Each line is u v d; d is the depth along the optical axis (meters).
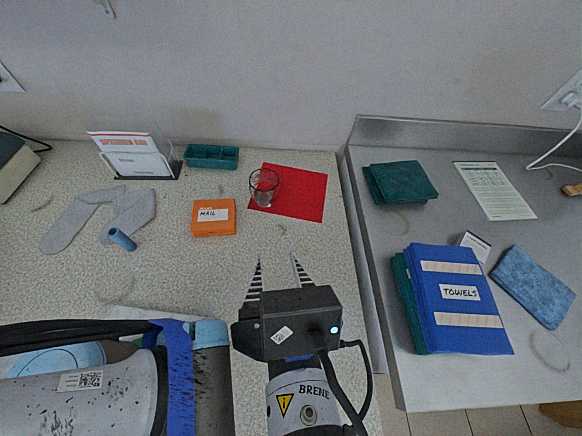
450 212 0.608
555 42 0.499
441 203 0.622
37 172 0.625
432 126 0.667
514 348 0.439
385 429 1.036
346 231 0.598
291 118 0.656
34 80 0.549
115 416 0.138
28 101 0.593
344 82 0.572
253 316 0.268
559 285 0.503
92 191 0.593
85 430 0.127
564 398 0.399
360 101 0.616
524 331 0.457
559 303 0.480
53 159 0.653
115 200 0.590
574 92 0.583
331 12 0.454
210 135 0.701
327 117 0.656
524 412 1.103
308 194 0.653
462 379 0.405
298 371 0.205
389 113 0.648
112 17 0.447
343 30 0.480
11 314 0.439
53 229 0.537
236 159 0.652
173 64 0.529
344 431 0.194
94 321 0.193
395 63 0.536
